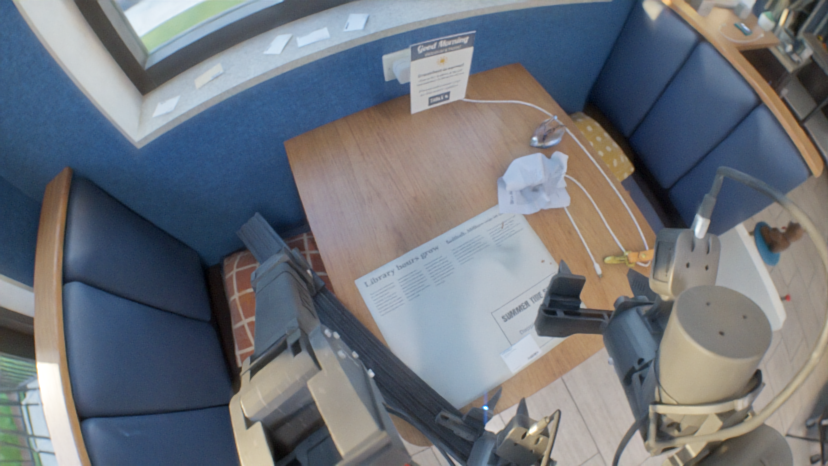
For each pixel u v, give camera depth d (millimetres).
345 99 662
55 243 309
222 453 490
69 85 277
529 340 515
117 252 454
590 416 1095
